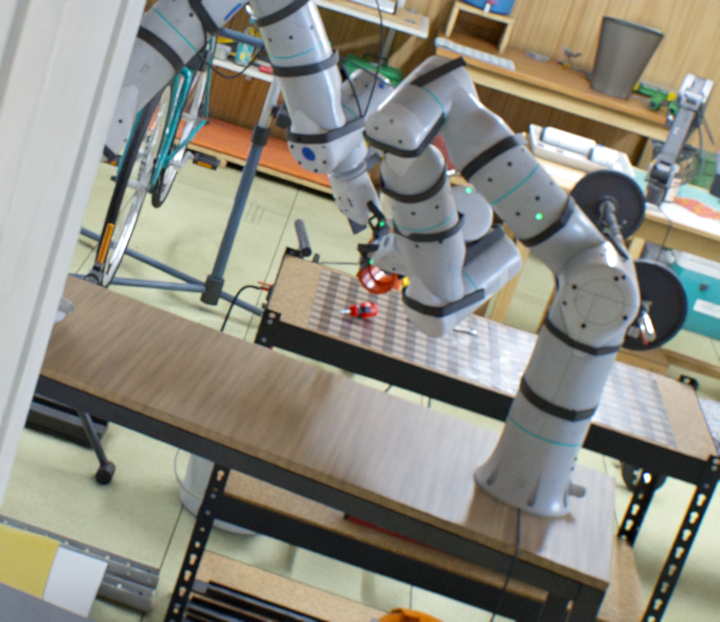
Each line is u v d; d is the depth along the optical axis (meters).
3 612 3.283
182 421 2.808
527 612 3.438
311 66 3.027
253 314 6.049
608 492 3.011
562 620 3.429
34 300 1.110
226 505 3.502
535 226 2.821
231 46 7.907
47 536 4.148
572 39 7.906
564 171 5.994
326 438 2.895
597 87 7.442
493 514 2.788
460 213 2.988
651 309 4.343
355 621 3.890
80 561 3.888
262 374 3.090
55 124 0.934
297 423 2.922
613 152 6.235
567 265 2.813
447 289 2.998
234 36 5.699
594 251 2.802
